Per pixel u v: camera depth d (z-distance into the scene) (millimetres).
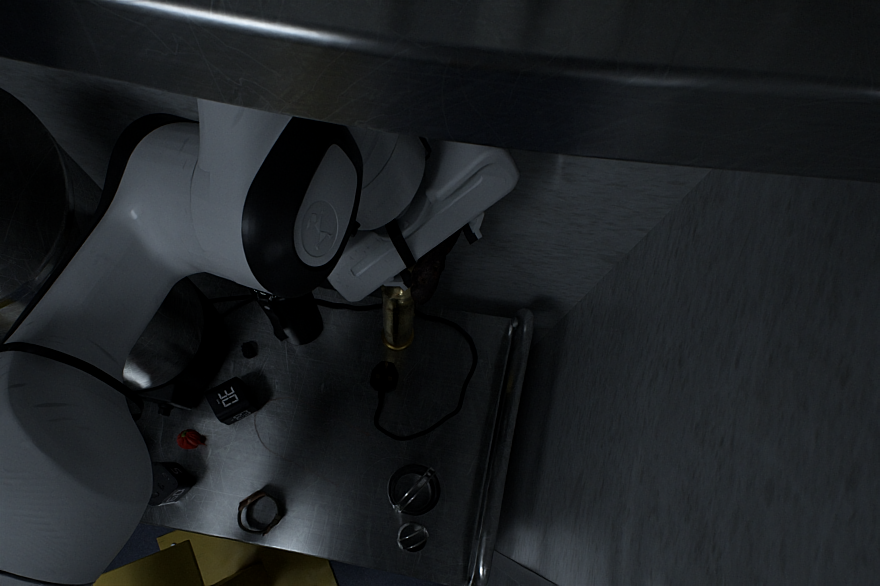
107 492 264
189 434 810
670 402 511
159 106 609
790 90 146
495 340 832
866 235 336
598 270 767
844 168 169
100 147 719
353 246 451
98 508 261
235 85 179
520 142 177
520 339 751
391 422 826
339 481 820
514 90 158
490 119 170
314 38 155
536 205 640
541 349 1060
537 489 884
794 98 148
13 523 237
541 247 730
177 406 804
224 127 277
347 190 314
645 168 554
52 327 311
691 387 482
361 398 833
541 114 165
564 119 165
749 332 421
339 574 1628
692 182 564
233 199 285
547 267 782
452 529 802
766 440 377
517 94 159
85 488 254
